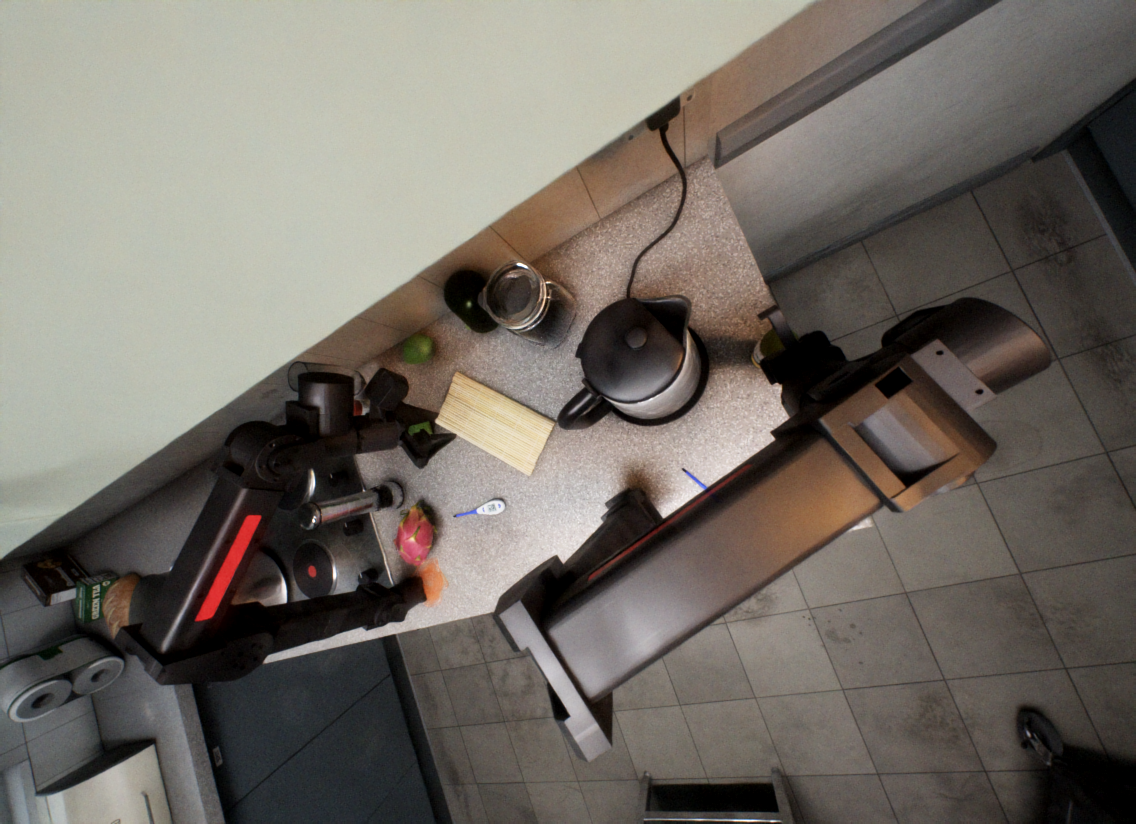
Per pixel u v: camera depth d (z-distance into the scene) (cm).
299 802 135.9
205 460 105.8
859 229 114.9
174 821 119.0
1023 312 109.1
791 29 41.8
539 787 173.4
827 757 131.0
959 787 118.2
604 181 53.6
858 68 48.4
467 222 8.2
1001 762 114.4
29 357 7.5
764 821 121.0
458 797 190.8
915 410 17.6
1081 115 91.6
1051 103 80.2
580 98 6.3
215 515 39.2
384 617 66.7
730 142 53.5
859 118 61.7
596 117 6.8
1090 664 106.7
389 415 54.2
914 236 117.4
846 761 129.0
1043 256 107.2
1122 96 85.0
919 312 29.4
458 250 56.9
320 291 8.7
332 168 6.0
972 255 112.7
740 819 123.9
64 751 128.2
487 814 184.6
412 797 172.0
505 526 70.9
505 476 70.5
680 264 57.9
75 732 131.4
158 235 6.0
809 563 130.9
